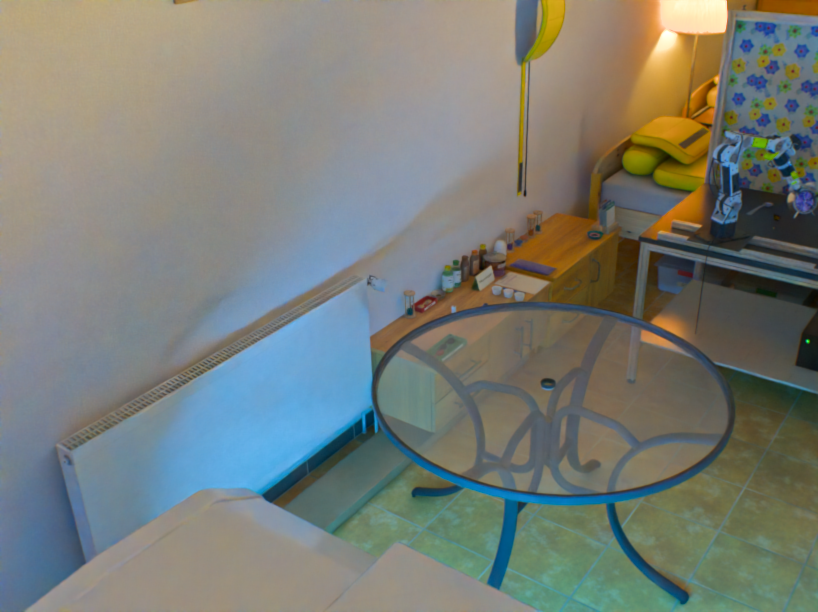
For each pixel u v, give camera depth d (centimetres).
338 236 352.3
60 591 203.1
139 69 256.2
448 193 411.6
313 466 377.8
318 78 319.2
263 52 294.1
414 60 363.6
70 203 249.0
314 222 338.0
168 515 226.3
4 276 238.1
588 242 473.5
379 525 346.9
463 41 389.4
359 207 358.7
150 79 260.2
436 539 338.9
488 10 399.4
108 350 273.2
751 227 402.7
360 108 343.0
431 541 338.0
